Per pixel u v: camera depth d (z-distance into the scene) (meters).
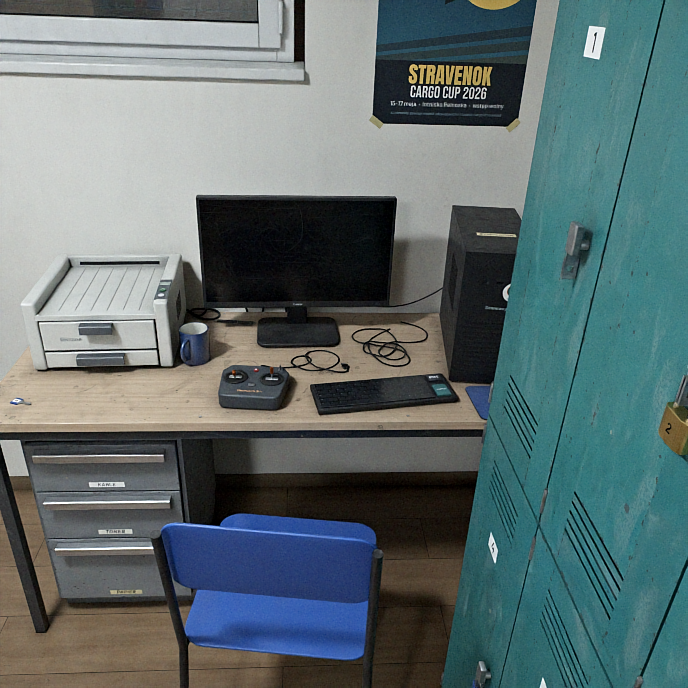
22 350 2.115
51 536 1.761
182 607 1.952
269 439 2.344
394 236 1.999
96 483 1.682
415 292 2.094
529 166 1.918
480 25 1.727
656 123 0.662
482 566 1.285
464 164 1.904
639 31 0.696
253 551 1.162
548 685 0.945
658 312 0.658
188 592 1.895
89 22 1.798
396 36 1.728
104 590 1.871
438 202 1.955
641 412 0.690
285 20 1.843
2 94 1.743
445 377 1.749
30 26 1.795
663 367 0.649
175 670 1.771
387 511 2.346
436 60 1.762
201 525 1.140
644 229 0.685
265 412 1.575
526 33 1.743
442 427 1.575
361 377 1.735
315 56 1.742
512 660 1.104
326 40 1.724
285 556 1.162
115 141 1.818
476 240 1.624
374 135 1.850
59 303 1.692
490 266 1.562
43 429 1.513
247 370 1.665
